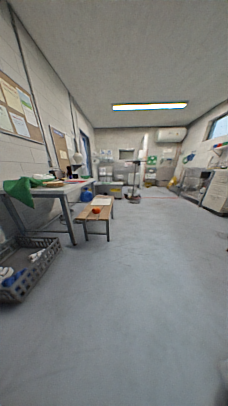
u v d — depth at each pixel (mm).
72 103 2068
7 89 891
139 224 1451
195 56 1320
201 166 2772
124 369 405
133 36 1118
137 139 3724
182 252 967
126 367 409
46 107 1370
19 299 583
